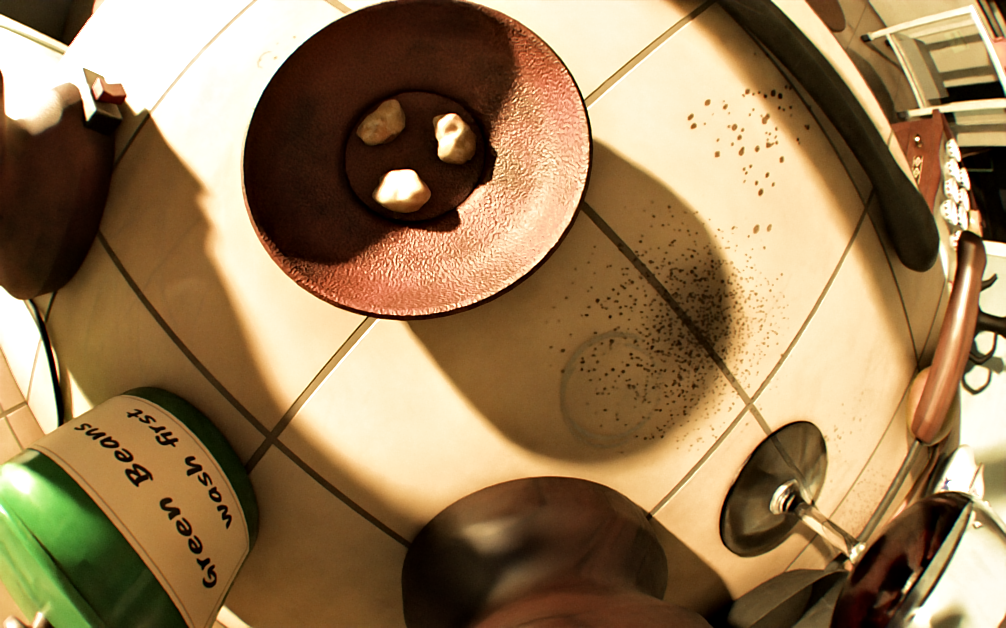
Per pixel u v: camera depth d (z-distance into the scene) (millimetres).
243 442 168
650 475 188
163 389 161
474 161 156
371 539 180
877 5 759
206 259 156
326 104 140
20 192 85
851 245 184
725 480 194
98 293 151
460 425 176
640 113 164
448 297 142
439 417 174
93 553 63
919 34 579
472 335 171
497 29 130
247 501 161
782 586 189
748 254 177
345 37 127
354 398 170
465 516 163
